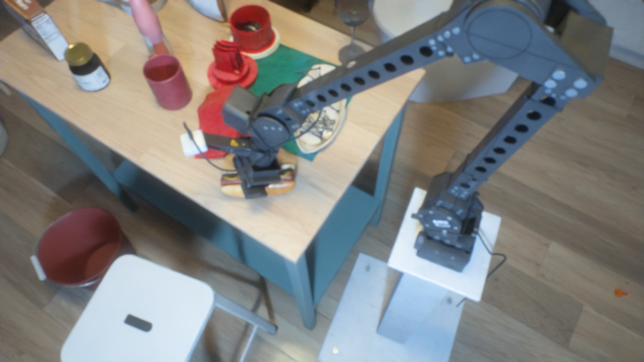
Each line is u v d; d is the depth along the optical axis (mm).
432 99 2079
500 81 2019
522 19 379
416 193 933
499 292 1694
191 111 1031
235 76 1034
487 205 1864
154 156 976
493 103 2110
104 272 1521
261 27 1110
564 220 1825
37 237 1842
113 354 1004
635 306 1659
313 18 2400
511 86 2154
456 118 2074
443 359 1577
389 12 1750
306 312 1372
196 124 1014
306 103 663
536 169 1939
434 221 744
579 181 1907
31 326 1674
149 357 999
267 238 881
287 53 1106
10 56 1124
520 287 1701
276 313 1676
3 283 1754
